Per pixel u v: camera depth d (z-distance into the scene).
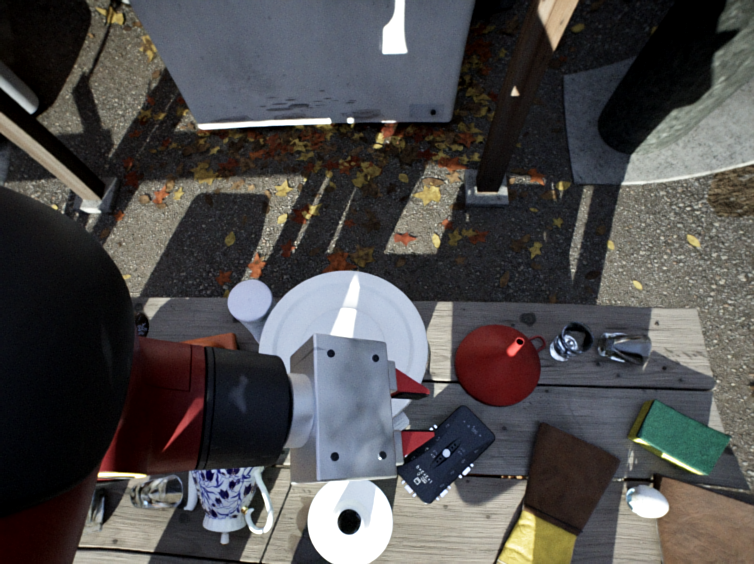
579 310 0.683
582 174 1.672
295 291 0.506
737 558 0.552
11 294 0.101
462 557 0.591
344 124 1.831
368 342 0.310
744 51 1.408
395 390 0.329
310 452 0.276
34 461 0.092
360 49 1.454
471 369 0.634
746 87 1.703
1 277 0.102
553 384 0.657
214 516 0.566
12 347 0.096
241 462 0.256
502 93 1.248
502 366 0.600
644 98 1.524
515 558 0.569
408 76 1.546
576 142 1.719
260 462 0.263
